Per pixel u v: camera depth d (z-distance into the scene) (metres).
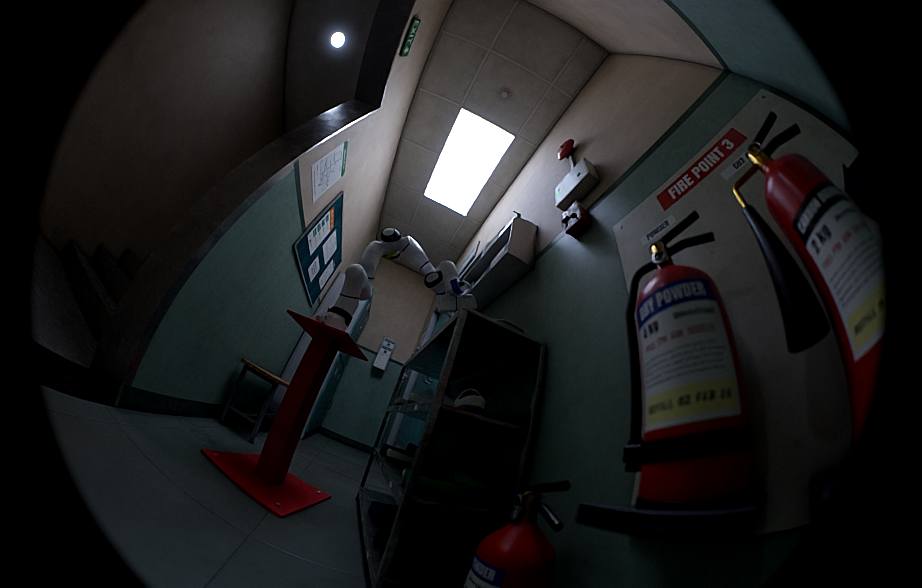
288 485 0.695
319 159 1.141
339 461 1.588
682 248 0.304
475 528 0.544
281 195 0.973
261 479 0.603
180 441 0.419
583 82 1.374
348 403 2.797
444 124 2.043
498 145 2.094
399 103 1.676
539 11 0.988
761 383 0.149
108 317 0.358
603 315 0.562
